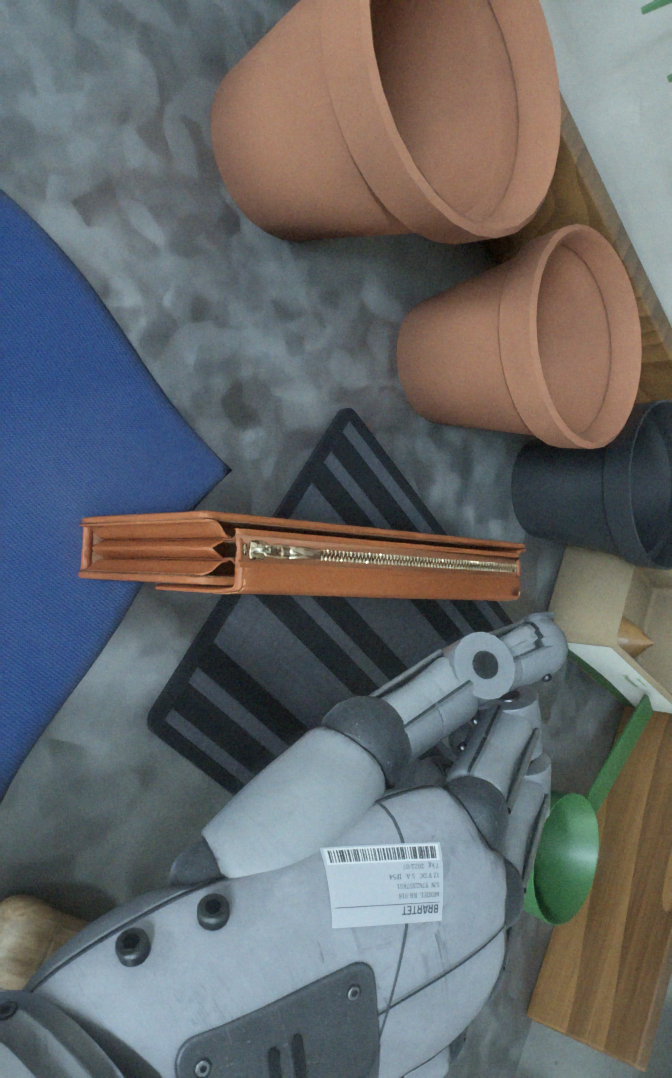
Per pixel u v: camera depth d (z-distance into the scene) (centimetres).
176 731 40.9
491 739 21.6
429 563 38.2
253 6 44.3
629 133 50.2
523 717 22.6
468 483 57.5
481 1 40.8
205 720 42.1
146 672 40.1
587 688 68.8
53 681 36.8
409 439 53.2
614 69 47.6
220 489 43.0
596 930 63.4
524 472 60.2
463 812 18.9
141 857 40.0
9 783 35.5
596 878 65.6
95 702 38.3
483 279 48.3
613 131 50.6
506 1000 61.1
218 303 42.9
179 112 41.2
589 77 48.6
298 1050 16.1
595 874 65.9
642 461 62.0
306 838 17.5
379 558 36.0
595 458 55.5
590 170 51.6
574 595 63.3
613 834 66.9
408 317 52.5
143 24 39.7
